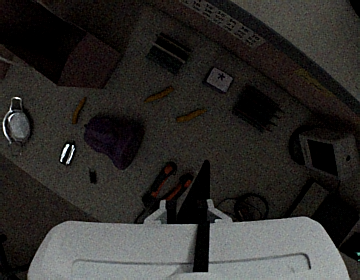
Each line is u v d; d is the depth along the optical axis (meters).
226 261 0.130
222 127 0.517
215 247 0.141
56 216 1.403
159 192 0.547
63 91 0.508
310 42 0.199
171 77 0.500
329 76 0.206
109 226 0.159
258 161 0.529
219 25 0.372
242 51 0.435
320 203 0.455
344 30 0.195
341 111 0.372
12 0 0.295
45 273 0.107
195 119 0.515
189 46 0.487
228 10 0.213
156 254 0.135
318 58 0.202
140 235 0.151
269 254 0.132
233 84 0.499
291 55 0.221
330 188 0.539
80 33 0.483
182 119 0.505
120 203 0.555
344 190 0.540
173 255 0.135
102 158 0.535
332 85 0.217
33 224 1.423
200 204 0.203
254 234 0.150
